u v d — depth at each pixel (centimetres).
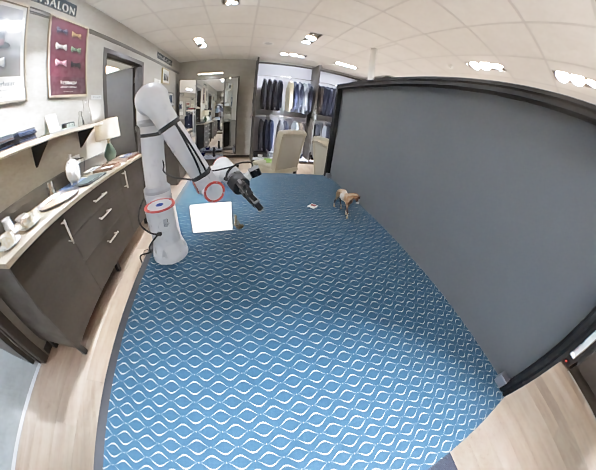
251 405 36.2
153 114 44.1
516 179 34.4
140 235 197.2
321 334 54.0
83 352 79.9
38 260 53.9
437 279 71.5
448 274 65.7
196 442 26.6
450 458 48.3
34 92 43.8
